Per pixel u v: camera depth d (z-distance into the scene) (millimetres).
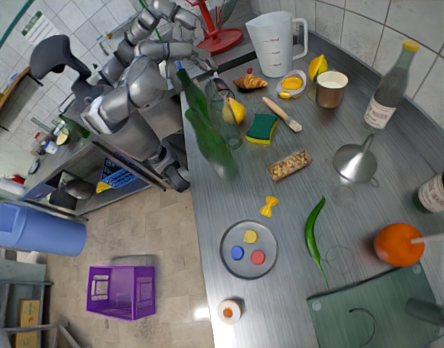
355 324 210
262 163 428
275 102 500
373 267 245
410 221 244
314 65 430
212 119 570
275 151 428
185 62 849
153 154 689
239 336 280
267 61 503
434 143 234
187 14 379
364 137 349
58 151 1157
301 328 249
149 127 587
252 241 346
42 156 1368
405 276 207
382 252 216
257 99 534
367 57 336
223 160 477
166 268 1299
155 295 1228
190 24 398
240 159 458
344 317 223
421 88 231
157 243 1432
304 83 471
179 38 435
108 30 851
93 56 961
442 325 110
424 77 214
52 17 667
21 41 693
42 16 635
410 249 181
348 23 333
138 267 1173
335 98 381
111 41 915
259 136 432
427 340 146
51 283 1718
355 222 291
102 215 1882
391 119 333
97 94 405
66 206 1958
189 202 1491
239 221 373
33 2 555
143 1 736
